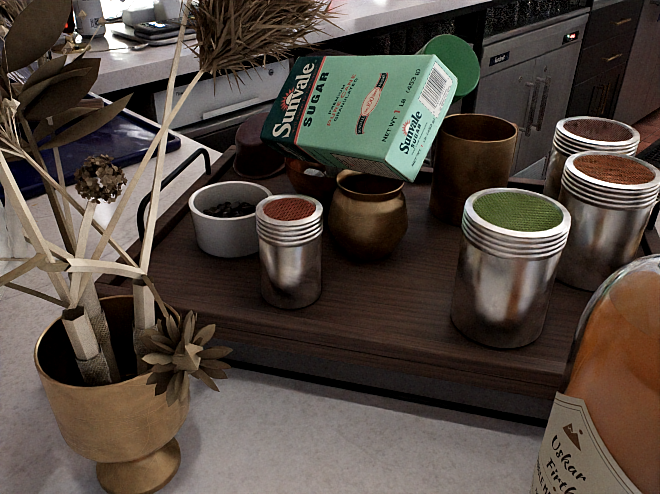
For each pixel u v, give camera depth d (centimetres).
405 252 54.2
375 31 173.8
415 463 42.0
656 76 383.3
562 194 48.5
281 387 48.0
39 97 32.4
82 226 31.3
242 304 47.6
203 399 46.9
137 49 133.4
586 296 48.9
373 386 48.2
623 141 51.7
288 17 35.1
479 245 40.2
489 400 47.1
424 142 46.5
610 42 307.7
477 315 42.8
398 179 47.6
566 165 47.7
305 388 48.0
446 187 56.9
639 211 45.6
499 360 40.7
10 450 42.6
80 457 42.2
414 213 60.3
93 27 140.3
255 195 56.5
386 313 46.8
